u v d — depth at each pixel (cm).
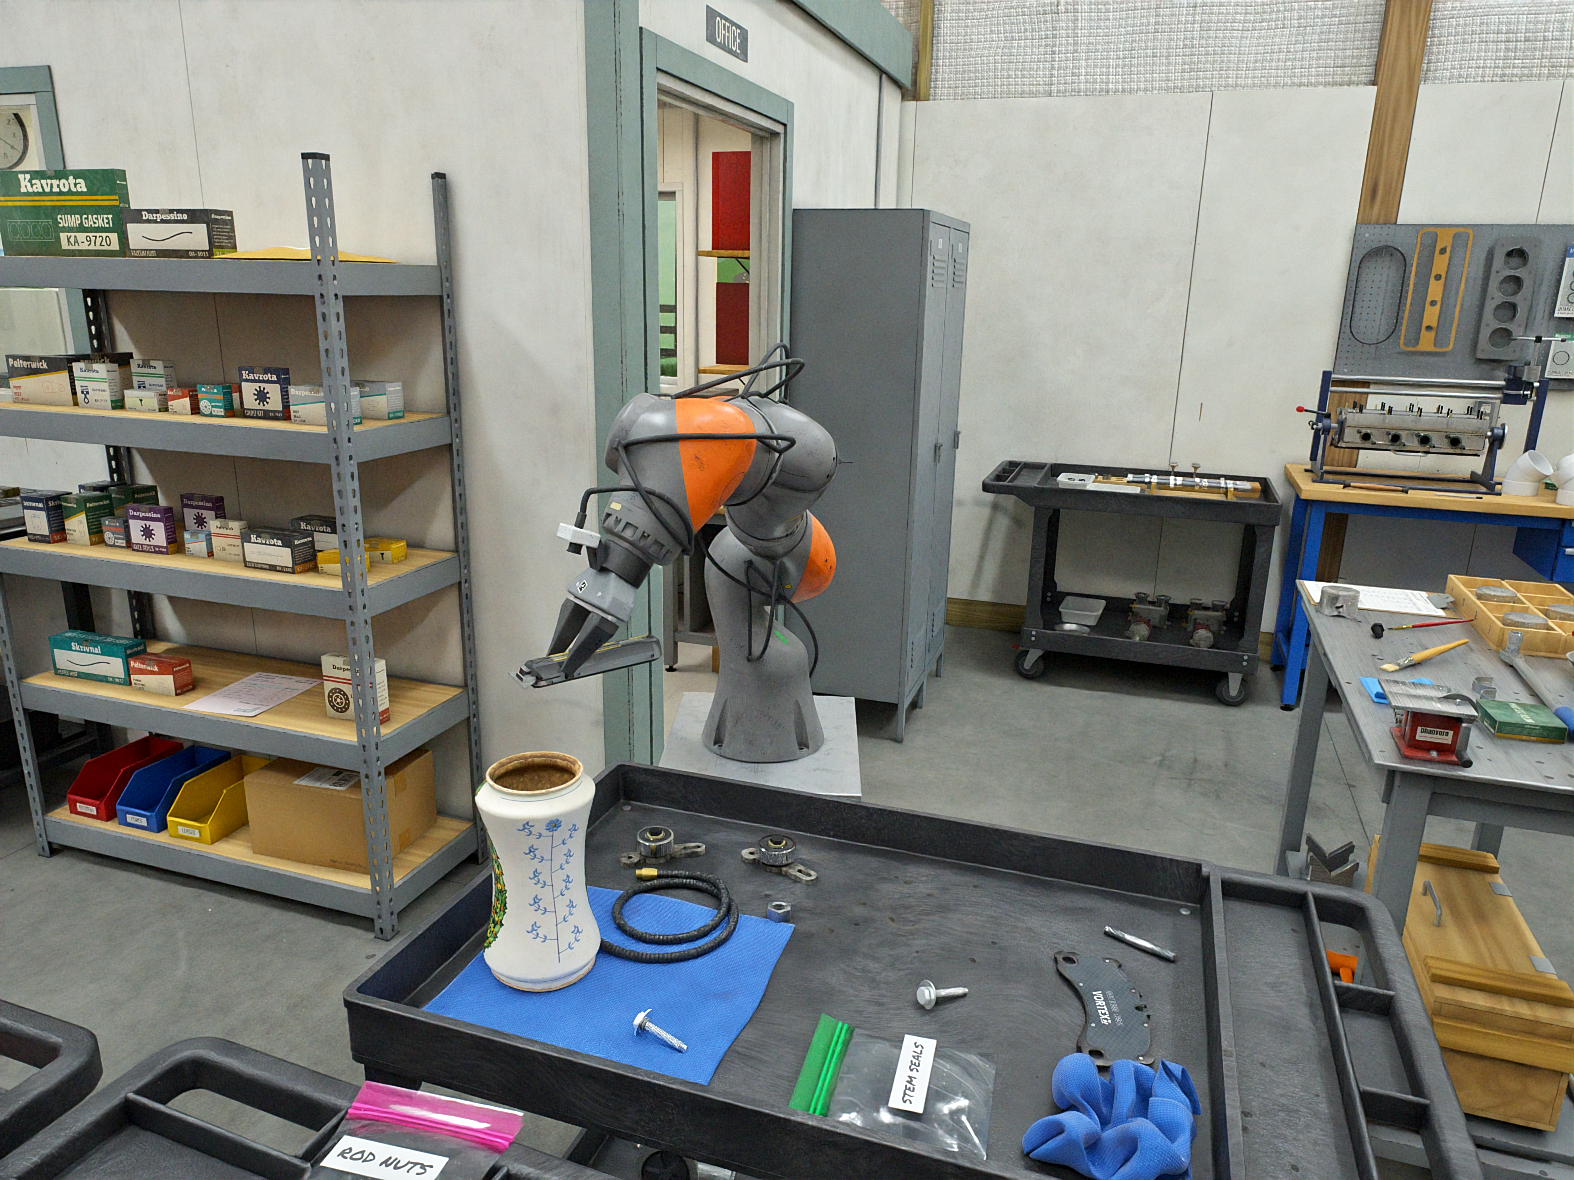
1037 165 466.1
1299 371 453.6
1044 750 389.5
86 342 308.8
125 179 254.4
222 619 319.9
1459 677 212.0
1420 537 454.7
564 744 291.4
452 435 272.6
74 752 328.7
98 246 259.1
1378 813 347.3
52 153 295.6
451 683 298.5
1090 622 476.0
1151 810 346.1
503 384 269.5
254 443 244.3
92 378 267.3
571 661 121.2
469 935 138.9
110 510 286.2
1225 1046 112.7
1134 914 147.9
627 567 122.4
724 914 143.3
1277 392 458.3
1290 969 130.8
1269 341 454.4
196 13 271.0
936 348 376.3
